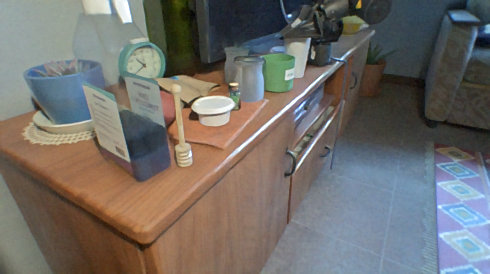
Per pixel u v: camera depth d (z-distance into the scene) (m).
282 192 0.684
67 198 0.368
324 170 1.216
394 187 1.109
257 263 0.640
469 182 1.123
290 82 0.602
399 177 1.166
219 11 0.622
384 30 2.138
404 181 1.142
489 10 1.639
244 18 0.717
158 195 0.313
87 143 0.417
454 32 1.315
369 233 0.906
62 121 0.442
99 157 0.383
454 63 1.356
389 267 0.795
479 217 0.954
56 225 0.452
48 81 0.398
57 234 0.472
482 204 1.010
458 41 1.316
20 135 0.440
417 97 1.980
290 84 0.604
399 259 0.818
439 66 1.411
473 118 1.417
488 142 1.413
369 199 1.049
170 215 0.296
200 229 0.385
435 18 1.948
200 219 0.379
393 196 1.062
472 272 0.771
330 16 0.604
